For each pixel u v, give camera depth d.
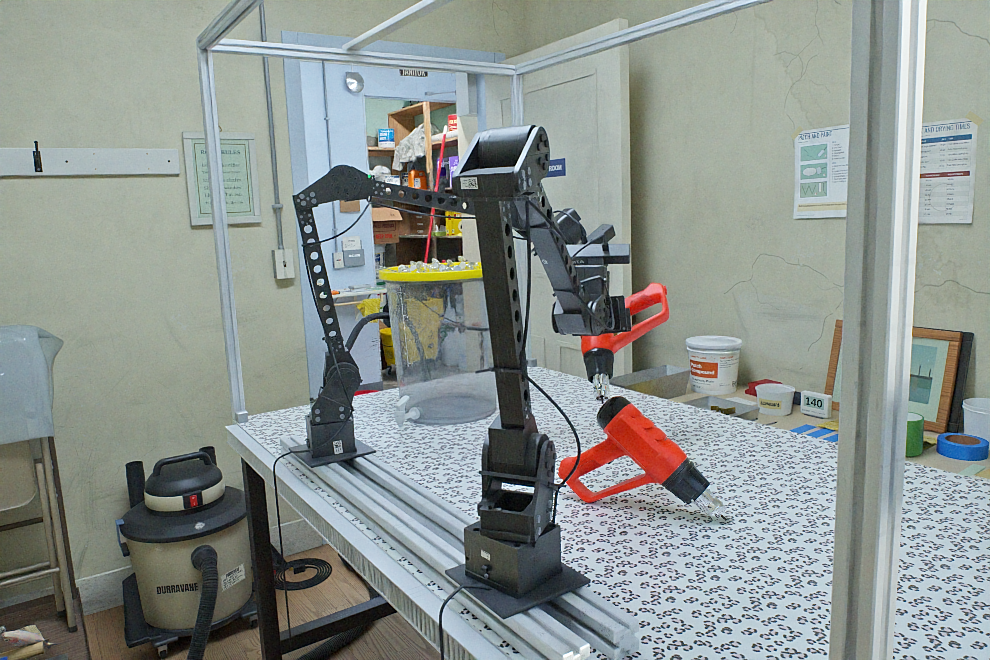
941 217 1.949
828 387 2.206
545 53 2.859
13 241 2.330
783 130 2.322
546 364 3.106
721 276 2.599
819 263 2.273
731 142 2.494
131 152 2.481
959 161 1.897
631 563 1.045
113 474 2.575
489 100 3.247
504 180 0.797
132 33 2.459
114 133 2.462
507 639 0.861
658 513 1.211
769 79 2.341
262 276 2.803
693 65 2.588
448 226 6.669
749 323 2.523
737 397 2.375
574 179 2.797
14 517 2.413
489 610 0.889
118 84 2.452
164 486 2.292
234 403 1.872
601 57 2.584
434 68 2.099
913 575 0.974
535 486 0.891
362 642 2.340
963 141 1.883
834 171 2.194
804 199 2.287
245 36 2.670
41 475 2.219
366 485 1.285
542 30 3.265
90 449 2.524
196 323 2.683
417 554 1.065
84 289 2.462
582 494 1.264
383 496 1.326
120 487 2.593
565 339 2.968
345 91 5.216
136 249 2.541
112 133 2.458
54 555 2.241
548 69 2.855
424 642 2.327
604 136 2.621
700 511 1.212
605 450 1.232
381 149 7.034
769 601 0.928
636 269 2.953
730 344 2.392
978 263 1.890
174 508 2.287
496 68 2.219
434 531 1.165
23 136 2.314
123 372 2.559
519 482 0.926
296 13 2.766
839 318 2.239
